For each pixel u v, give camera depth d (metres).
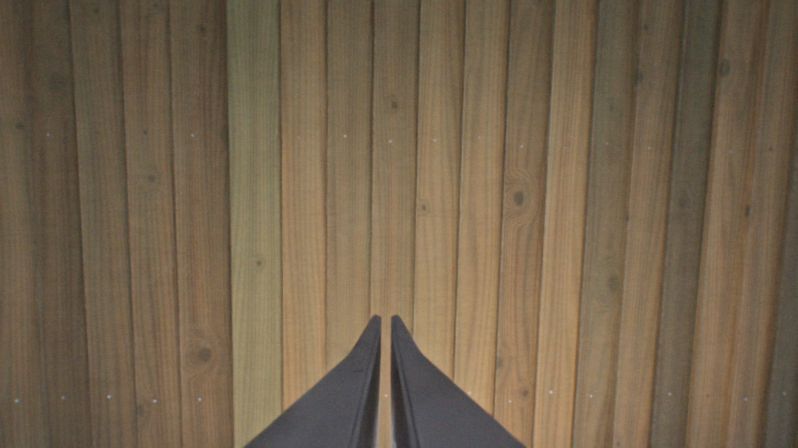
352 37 0.661
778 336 0.745
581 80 0.691
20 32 0.637
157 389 0.694
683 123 0.700
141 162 0.657
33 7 0.627
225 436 0.715
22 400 0.683
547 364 0.728
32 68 0.633
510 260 0.706
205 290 0.685
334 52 0.657
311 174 0.679
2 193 0.650
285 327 0.692
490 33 0.674
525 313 0.723
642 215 0.714
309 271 0.693
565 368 0.738
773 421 0.762
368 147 0.684
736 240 0.735
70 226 0.665
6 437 0.683
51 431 0.686
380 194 0.682
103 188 0.659
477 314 0.716
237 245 0.656
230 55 0.629
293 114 0.663
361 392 0.062
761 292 0.743
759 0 0.698
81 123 0.644
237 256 0.658
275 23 0.631
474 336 0.718
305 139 0.671
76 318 0.679
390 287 0.701
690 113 0.702
